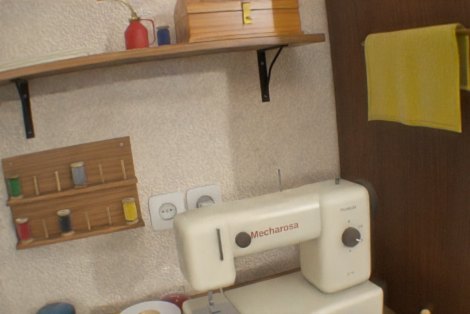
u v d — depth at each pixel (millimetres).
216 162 1036
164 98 972
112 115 940
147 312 877
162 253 1025
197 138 1012
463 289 751
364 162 1019
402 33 732
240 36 860
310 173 1124
